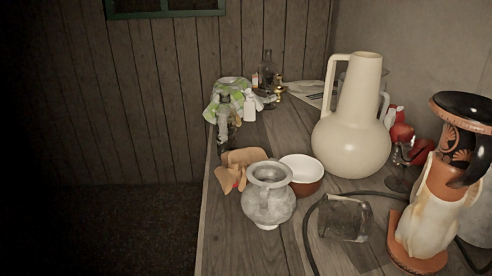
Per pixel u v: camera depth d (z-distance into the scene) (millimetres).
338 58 623
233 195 628
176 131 1747
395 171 702
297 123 948
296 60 1576
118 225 1616
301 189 574
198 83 1599
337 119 655
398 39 943
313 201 610
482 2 573
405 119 932
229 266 468
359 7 1218
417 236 426
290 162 661
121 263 1383
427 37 790
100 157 1801
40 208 1713
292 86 1278
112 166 1842
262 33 1488
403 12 898
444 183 379
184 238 1541
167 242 1514
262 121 963
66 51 1447
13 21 1334
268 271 459
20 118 1615
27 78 1497
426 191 407
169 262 1400
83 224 1611
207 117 973
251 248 501
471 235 473
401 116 875
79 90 1564
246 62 1560
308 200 613
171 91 1614
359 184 659
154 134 1742
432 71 781
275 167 527
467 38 636
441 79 745
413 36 858
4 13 1307
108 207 1748
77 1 1330
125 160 1822
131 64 1518
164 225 1620
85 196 1835
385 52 1035
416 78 860
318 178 575
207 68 1560
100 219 1653
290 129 909
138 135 1741
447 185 373
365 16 1170
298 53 1557
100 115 1653
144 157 1825
